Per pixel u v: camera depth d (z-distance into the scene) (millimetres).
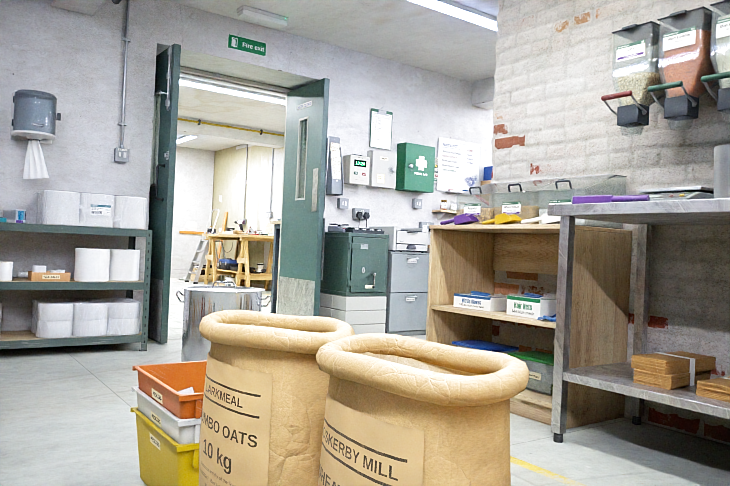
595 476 1975
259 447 1055
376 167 5169
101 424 2288
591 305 2578
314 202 4782
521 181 3267
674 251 2589
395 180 5287
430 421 765
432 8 3990
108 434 2176
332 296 4820
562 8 3093
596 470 2031
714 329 2445
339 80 5041
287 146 5194
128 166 4106
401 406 780
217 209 10189
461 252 3234
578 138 2991
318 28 4638
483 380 761
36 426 2230
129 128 4104
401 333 4975
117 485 1733
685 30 2270
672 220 2294
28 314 3788
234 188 10450
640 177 2725
